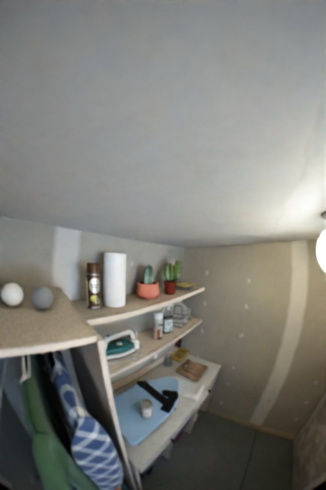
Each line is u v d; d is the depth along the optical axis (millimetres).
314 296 577
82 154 144
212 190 245
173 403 478
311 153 89
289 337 627
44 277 502
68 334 206
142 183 234
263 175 167
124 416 362
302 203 218
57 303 354
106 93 68
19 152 103
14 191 195
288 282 749
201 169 184
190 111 90
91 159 157
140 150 149
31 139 92
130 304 690
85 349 290
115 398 487
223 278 1136
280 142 96
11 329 141
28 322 191
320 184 134
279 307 756
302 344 533
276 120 73
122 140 130
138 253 988
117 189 255
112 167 182
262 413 466
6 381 194
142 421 343
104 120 97
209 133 114
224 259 1158
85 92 62
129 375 756
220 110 83
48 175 174
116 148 142
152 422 340
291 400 375
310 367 411
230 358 900
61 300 390
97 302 551
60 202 295
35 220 447
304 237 604
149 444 231
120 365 509
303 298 637
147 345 739
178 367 932
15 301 224
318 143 71
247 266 1009
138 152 153
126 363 533
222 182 212
